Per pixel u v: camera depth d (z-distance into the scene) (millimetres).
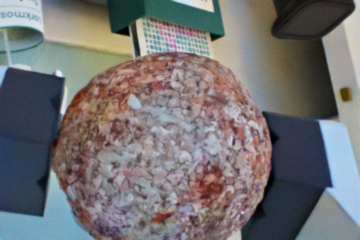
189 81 82
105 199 80
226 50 986
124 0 627
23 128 87
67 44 720
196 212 80
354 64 865
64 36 711
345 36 873
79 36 729
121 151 79
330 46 888
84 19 742
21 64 529
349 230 88
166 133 78
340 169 95
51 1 710
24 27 523
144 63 86
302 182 91
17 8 524
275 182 91
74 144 83
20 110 89
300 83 1141
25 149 87
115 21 635
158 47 639
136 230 81
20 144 86
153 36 637
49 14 702
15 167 90
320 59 1232
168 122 79
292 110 1093
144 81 81
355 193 91
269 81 1059
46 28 694
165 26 657
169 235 81
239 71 998
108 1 644
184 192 79
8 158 88
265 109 1026
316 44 1236
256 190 86
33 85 94
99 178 80
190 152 78
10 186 93
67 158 84
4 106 89
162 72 83
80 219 86
